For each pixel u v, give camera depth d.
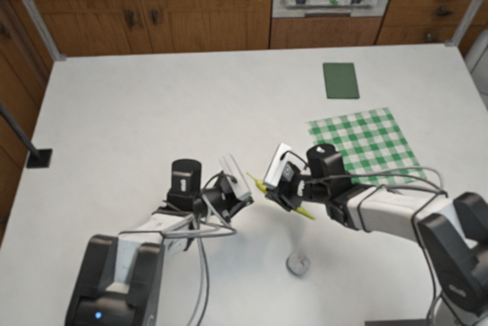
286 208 0.880
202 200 0.794
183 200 0.736
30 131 1.786
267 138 1.150
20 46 1.699
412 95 1.230
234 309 0.901
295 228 1.002
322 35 1.708
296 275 0.940
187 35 1.699
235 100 1.228
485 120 1.176
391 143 1.135
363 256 0.962
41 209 1.038
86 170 1.100
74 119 1.195
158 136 1.158
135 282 0.470
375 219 0.649
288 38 1.720
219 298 0.914
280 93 1.241
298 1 1.520
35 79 1.819
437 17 1.619
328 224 1.007
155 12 1.589
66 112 1.210
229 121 1.185
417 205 0.571
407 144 1.132
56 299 0.917
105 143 1.147
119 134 1.164
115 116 1.200
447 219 0.506
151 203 1.044
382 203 0.632
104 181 1.081
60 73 1.297
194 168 0.740
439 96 1.227
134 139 1.154
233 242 0.985
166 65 1.311
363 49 1.340
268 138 1.150
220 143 1.143
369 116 1.187
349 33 1.699
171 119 1.191
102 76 1.288
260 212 1.027
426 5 1.572
